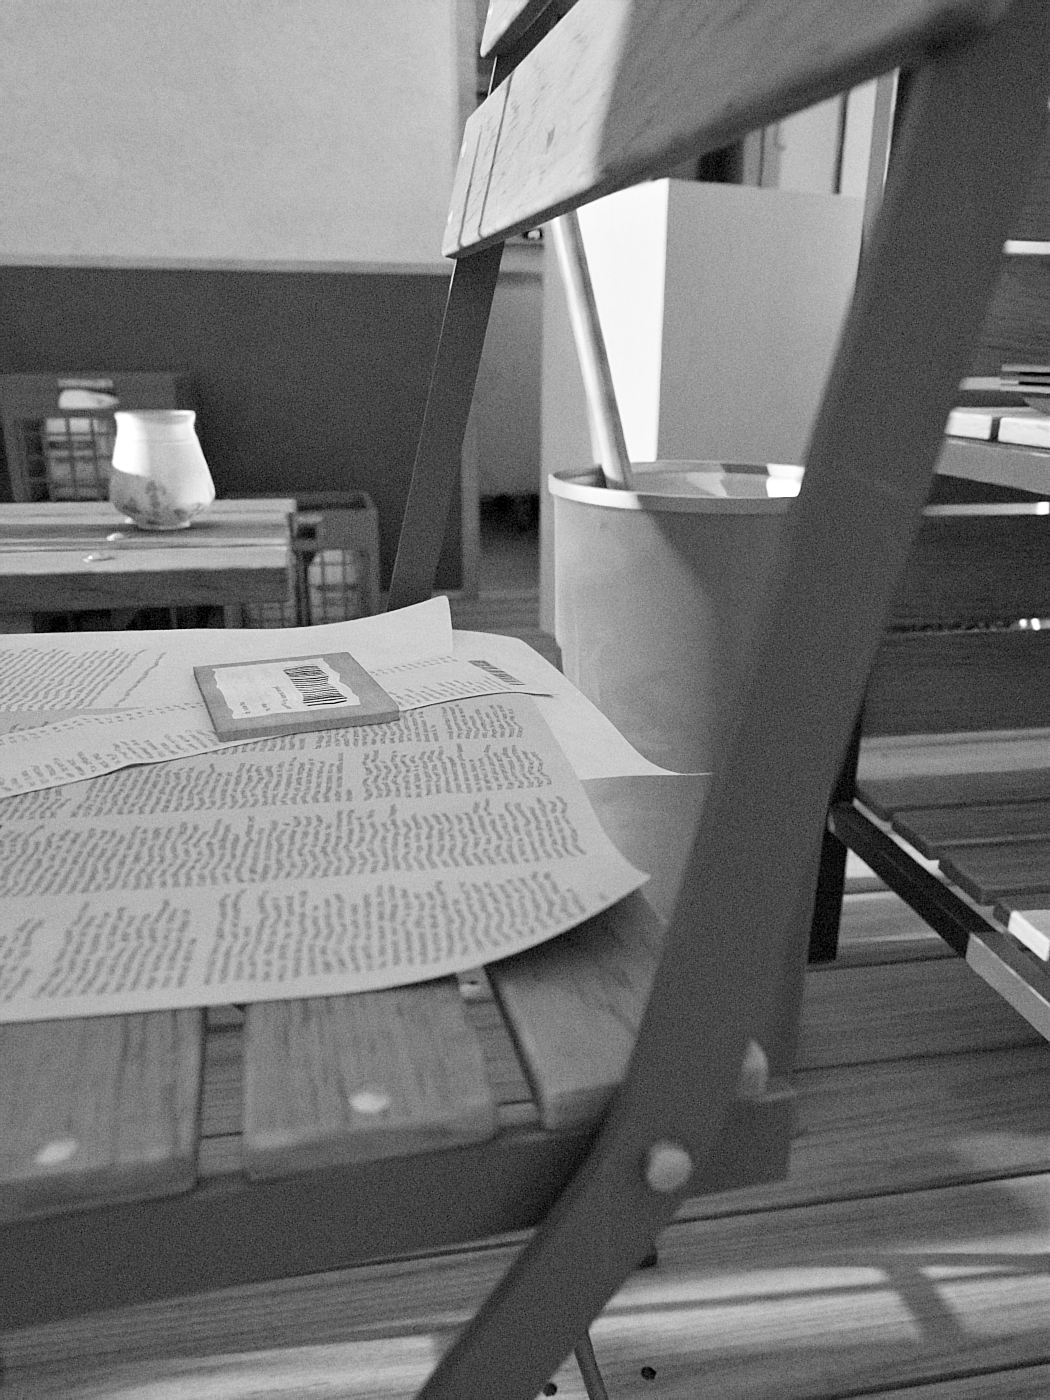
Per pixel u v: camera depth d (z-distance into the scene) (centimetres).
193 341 242.0
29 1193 18.9
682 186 176.6
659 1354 66.9
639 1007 23.9
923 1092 90.9
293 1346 67.2
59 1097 20.9
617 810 78.3
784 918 20.0
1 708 43.0
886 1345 67.6
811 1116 87.9
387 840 31.7
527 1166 21.6
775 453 200.5
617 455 86.0
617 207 189.4
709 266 183.1
